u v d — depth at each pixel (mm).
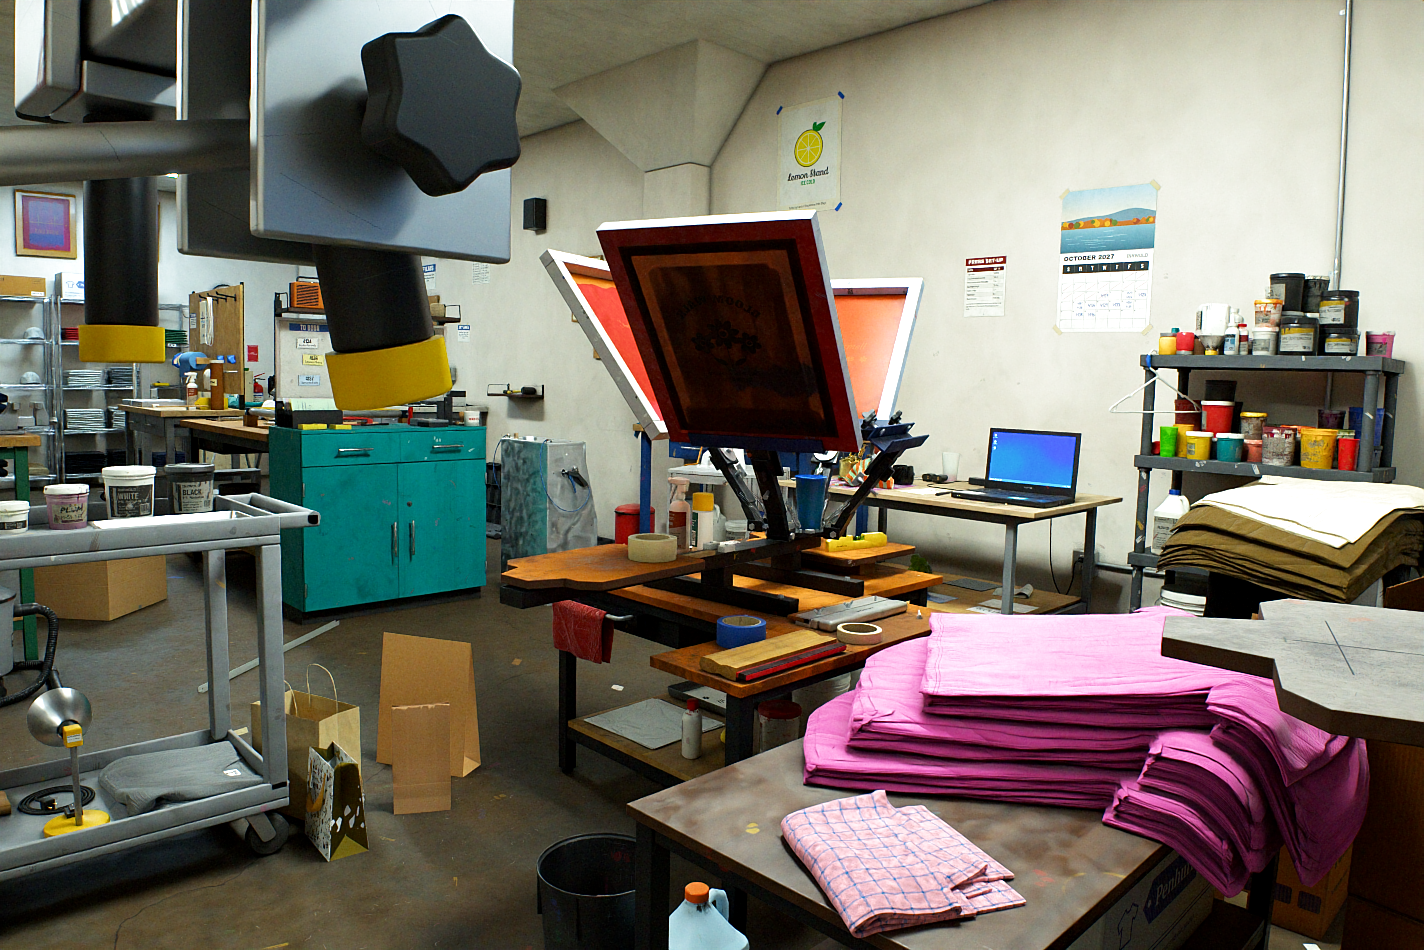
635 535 2152
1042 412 4312
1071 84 4127
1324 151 3436
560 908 1658
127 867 2144
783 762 1542
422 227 151
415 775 2504
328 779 2237
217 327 6451
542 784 2704
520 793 2640
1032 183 4287
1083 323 4150
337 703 2529
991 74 4401
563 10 4631
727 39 4997
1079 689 1422
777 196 5387
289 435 4292
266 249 164
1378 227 3325
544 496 4779
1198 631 862
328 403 4464
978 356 4532
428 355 163
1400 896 1422
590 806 2573
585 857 1855
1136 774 1379
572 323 6837
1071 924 1078
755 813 1356
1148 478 3549
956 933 1059
